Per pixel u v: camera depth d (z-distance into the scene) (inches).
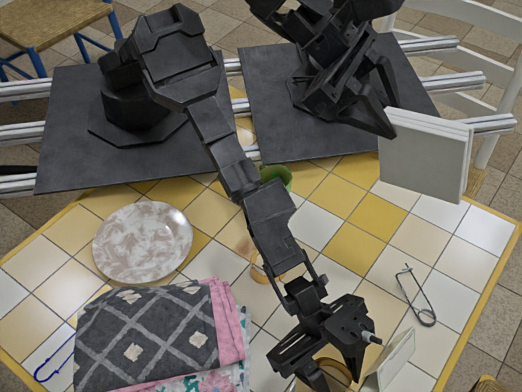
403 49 47.14
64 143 38.87
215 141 26.04
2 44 100.82
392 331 30.39
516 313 62.76
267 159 37.61
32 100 89.75
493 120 40.71
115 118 38.87
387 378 27.90
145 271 32.63
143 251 34.03
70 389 28.37
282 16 23.16
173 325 28.26
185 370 26.85
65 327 30.76
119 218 35.30
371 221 35.66
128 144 38.24
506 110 49.10
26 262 33.75
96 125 39.62
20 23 73.35
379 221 35.65
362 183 37.93
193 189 37.70
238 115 42.38
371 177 38.31
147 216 35.66
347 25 20.66
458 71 94.08
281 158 37.66
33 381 28.70
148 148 38.45
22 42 70.07
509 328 61.51
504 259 33.57
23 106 88.73
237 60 45.91
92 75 44.26
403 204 36.61
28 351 29.81
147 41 25.56
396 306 31.44
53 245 34.60
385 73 22.95
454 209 36.28
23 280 32.87
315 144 38.57
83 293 32.23
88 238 34.95
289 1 110.41
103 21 105.88
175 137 39.20
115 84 37.39
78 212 36.41
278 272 24.89
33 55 70.44
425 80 43.88
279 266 24.95
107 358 27.06
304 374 25.66
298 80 42.73
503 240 34.52
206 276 32.94
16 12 75.46
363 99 21.42
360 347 22.74
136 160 37.66
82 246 34.53
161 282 32.68
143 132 39.07
